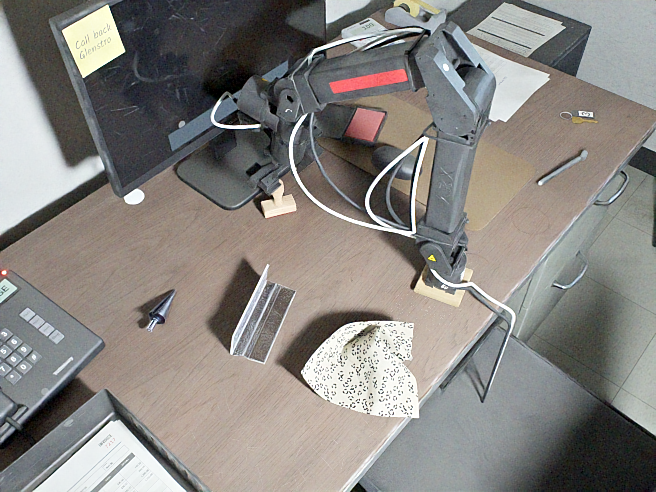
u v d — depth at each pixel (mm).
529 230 1183
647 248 2122
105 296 1098
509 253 1148
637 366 1834
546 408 1257
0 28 1056
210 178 1268
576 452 1192
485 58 1546
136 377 995
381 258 1144
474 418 1245
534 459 1190
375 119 1373
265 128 1022
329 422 941
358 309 1072
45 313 1012
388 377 955
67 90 1211
